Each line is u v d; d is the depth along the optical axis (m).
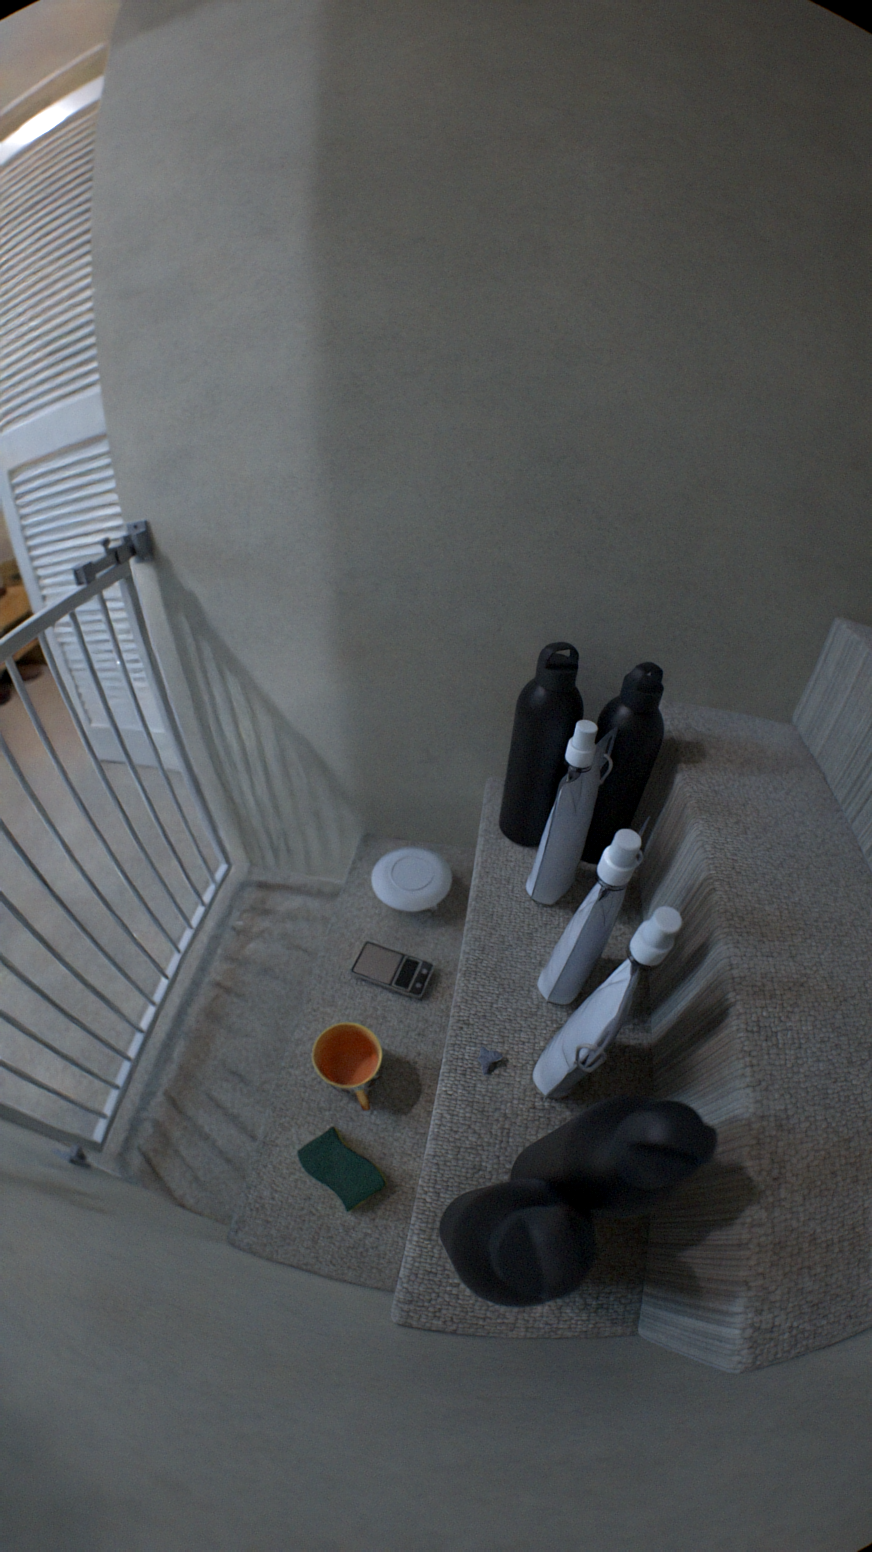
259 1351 0.158
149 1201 0.513
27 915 0.992
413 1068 0.641
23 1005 0.815
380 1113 0.590
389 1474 0.057
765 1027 0.309
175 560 0.644
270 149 0.214
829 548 0.450
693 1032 0.385
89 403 0.673
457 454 0.498
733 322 0.307
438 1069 0.640
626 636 0.614
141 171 0.207
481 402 0.449
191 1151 0.659
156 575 0.665
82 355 0.600
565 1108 0.436
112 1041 0.795
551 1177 0.257
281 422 0.492
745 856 0.442
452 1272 0.312
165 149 0.186
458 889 0.879
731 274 0.264
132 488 0.566
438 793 0.875
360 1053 0.650
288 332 0.408
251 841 1.084
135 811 1.278
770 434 0.385
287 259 0.337
